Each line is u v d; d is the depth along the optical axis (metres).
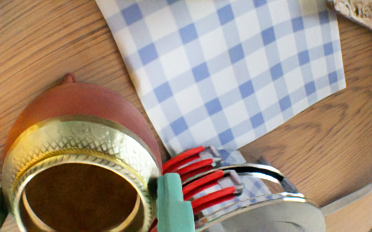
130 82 0.243
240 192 0.223
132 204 0.195
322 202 0.392
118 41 0.225
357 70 0.312
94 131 0.132
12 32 0.196
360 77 0.318
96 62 0.228
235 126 0.288
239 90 0.274
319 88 0.301
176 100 0.260
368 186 0.387
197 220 0.197
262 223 0.208
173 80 0.252
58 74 0.222
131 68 0.237
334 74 0.300
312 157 0.343
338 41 0.284
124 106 0.160
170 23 0.231
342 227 0.453
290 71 0.282
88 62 0.226
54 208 0.189
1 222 0.140
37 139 0.124
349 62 0.303
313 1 0.257
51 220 0.176
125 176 0.131
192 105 0.266
